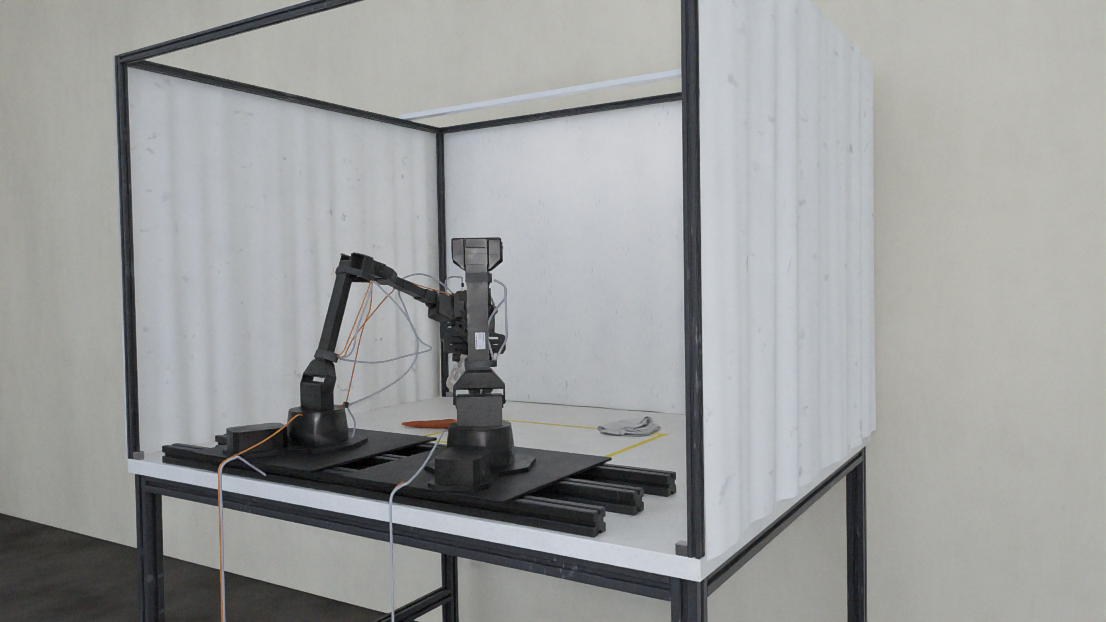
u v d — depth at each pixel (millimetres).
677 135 2471
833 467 1854
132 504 4154
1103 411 2005
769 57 1425
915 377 2222
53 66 4397
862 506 2157
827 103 1770
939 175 2175
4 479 4817
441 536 1472
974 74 2125
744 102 1313
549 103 2795
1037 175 2060
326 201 2511
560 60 2767
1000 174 2102
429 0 3052
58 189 4414
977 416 2147
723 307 1236
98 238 4234
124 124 1956
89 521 4364
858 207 1985
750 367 1367
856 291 1977
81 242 4317
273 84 3509
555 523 1343
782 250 1506
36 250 4551
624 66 2644
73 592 3575
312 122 2470
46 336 4527
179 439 2100
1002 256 2105
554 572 1345
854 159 1969
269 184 2335
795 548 2407
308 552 3492
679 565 1215
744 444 1325
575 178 2666
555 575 1344
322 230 2502
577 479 1525
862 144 2067
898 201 2230
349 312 2594
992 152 2109
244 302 2271
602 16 2679
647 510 1457
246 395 2274
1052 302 2052
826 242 1765
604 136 2599
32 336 4603
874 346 2174
